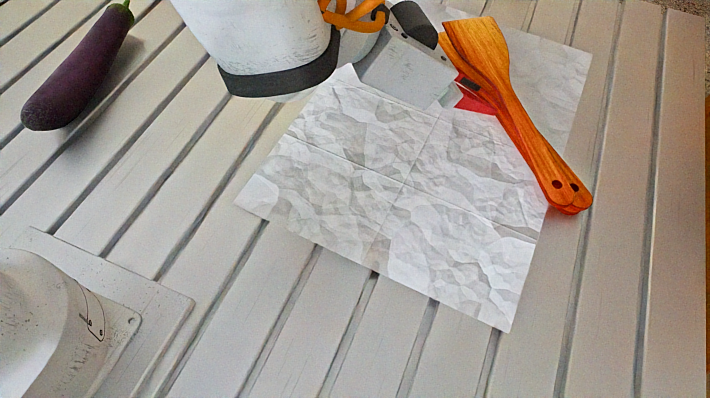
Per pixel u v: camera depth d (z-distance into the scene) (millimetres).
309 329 396
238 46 255
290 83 282
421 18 370
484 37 578
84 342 329
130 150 489
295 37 255
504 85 528
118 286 397
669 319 414
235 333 391
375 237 446
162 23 601
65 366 311
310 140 506
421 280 424
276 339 391
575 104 554
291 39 255
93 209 449
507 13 643
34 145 487
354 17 282
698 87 579
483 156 505
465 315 408
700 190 493
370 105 538
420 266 431
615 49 624
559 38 619
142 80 544
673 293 428
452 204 470
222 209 455
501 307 413
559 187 462
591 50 609
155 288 398
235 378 372
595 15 649
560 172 464
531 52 601
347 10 319
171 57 567
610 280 432
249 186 471
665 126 541
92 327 341
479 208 469
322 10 282
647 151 519
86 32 585
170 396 363
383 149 504
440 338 396
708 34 1889
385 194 473
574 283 442
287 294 412
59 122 470
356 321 413
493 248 445
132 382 357
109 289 396
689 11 1967
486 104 459
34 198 453
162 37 586
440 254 439
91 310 348
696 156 518
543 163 470
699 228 467
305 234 444
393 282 422
